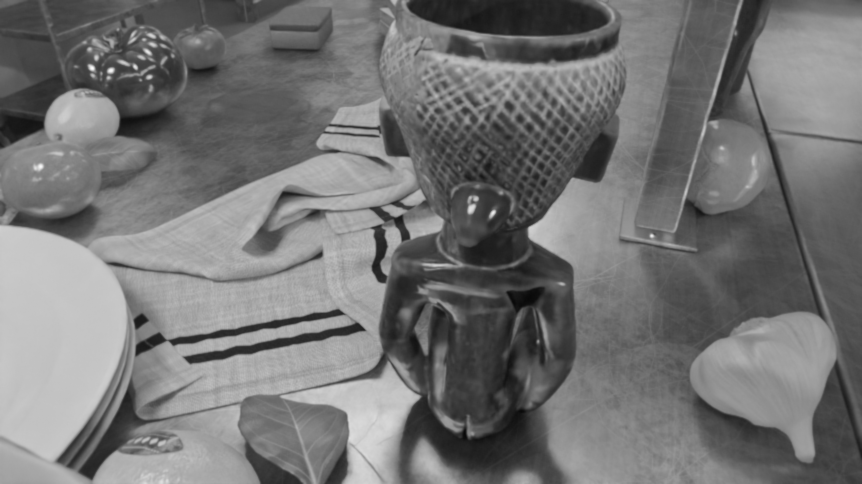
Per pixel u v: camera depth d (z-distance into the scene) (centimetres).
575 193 50.1
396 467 28.7
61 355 29.8
